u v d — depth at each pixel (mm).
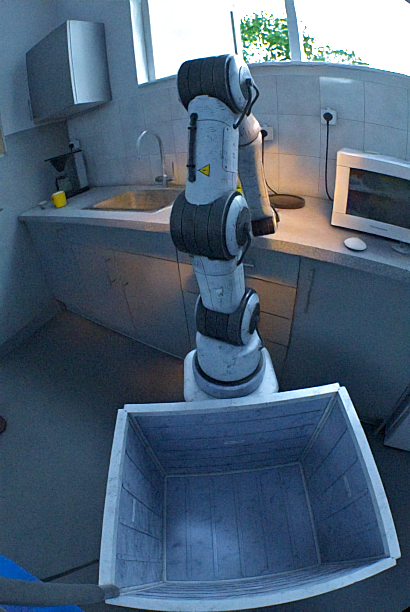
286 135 1084
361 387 990
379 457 994
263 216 676
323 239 796
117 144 1573
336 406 622
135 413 624
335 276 811
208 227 404
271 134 1095
